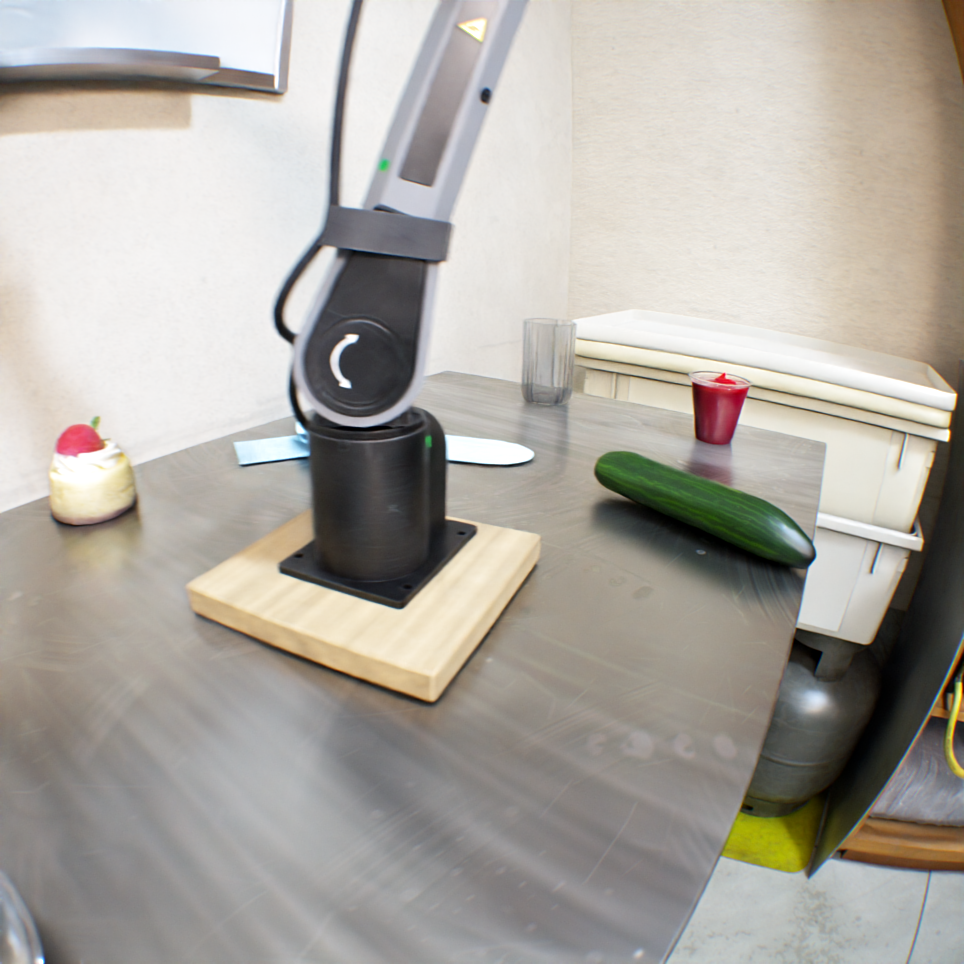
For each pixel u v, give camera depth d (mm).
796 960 693
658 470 460
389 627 296
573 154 1358
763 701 260
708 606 344
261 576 335
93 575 353
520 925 157
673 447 624
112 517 432
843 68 919
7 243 451
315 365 277
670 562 397
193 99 578
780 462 587
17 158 428
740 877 952
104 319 571
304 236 779
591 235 1398
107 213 539
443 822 203
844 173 1013
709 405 620
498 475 542
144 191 568
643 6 1125
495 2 238
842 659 985
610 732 250
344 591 322
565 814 206
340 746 240
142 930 135
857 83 913
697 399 632
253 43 603
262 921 152
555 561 400
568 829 199
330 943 147
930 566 1016
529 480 532
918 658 902
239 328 729
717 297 1270
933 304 975
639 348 1029
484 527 403
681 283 1309
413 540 331
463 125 260
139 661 279
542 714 263
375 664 275
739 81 1075
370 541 318
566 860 184
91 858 159
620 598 356
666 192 1264
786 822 1070
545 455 593
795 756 997
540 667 296
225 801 203
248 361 753
